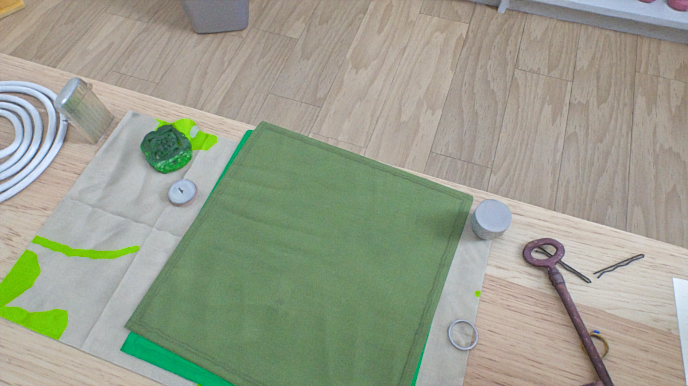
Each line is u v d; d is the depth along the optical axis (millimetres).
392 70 1467
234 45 1538
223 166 417
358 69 1472
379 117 1376
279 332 341
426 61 1482
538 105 1382
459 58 1485
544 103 1385
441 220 383
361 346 335
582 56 1474
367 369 327
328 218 387
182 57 1517
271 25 1582
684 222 1185
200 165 418
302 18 1595
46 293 363
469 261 367
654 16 1414
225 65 1495
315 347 336
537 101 1390
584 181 1251
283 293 356
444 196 395
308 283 359
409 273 361
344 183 403
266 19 1597
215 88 1447
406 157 1303
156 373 332
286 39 1547
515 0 1554
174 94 1439
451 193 396
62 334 347
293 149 422
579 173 1263
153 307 353
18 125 440
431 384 324
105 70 1496
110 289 363
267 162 416
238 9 1481
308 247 374
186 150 423
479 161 1290
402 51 1506
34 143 429
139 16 1618
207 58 1512
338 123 1368
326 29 1565
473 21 1566
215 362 332
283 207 393
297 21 1588
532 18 1565
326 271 364
